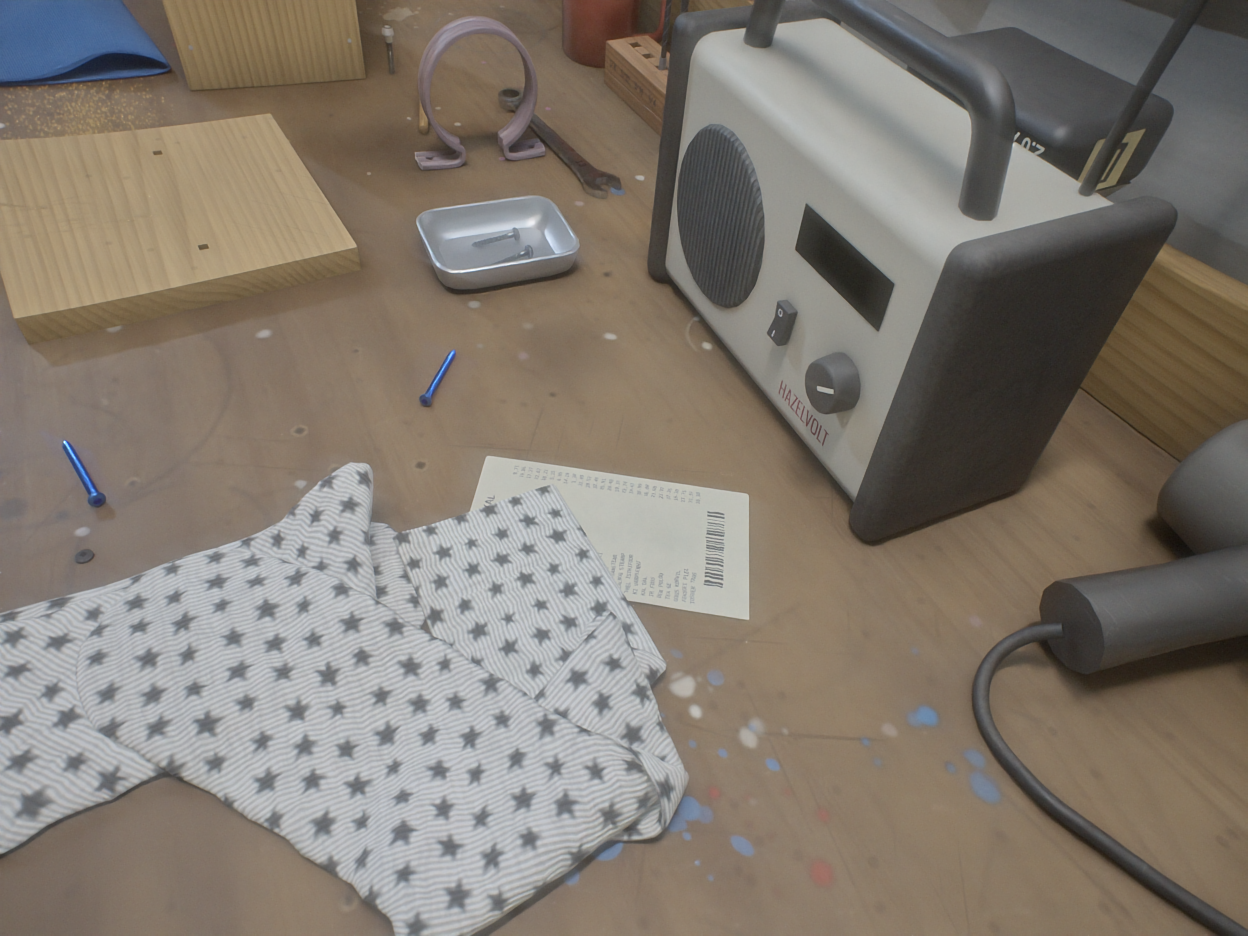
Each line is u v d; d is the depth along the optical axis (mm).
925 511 438
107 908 304
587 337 540
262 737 336
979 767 362
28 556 397
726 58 466
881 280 386
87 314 497
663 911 314
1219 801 364
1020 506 468
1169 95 505
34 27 707
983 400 393
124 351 495
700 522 441
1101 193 463
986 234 356
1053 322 376
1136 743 377
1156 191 521
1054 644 393
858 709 376
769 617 405
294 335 517
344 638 358
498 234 605
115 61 726
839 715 373
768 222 455
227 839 320
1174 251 488
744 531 439
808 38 488
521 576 404
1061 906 329
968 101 352
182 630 357
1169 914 332
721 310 520
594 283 581
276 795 324
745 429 493
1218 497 414
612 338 542
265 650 356
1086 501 475
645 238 625
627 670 349
